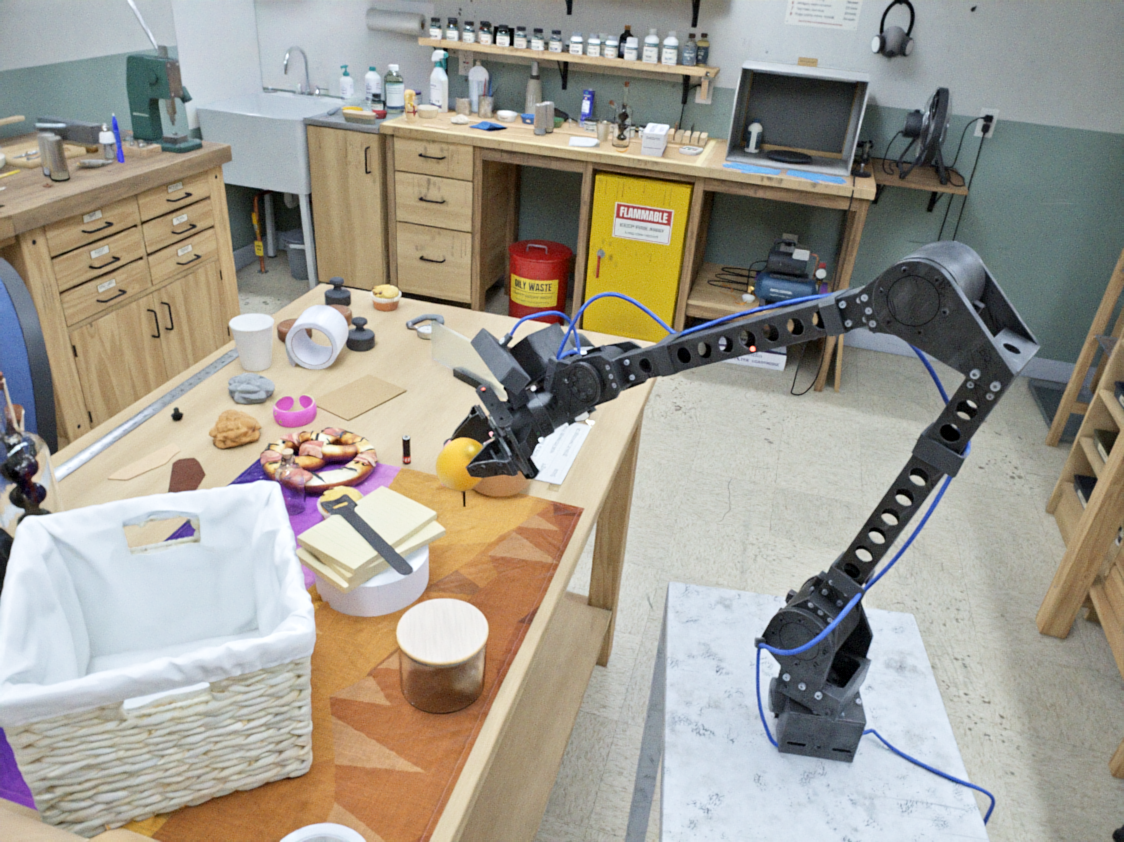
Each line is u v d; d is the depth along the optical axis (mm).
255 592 941
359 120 3802
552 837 1824
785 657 934
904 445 3398
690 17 3739
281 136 3885
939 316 702
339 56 4252
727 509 2929
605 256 3759
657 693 1284
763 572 2647
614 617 2206
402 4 4050
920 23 3513
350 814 849
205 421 1476
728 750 968
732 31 3719
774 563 2690
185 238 3296
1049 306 3882
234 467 1362
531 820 1634
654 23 3790
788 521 2892
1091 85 3449
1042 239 3761
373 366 1700
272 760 850
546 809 1882
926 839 887
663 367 936
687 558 2682
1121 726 2202
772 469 3174
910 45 3520
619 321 3884
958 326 695
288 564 851
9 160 2749
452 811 861
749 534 2813
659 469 3120
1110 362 2751
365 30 4156
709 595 1196
